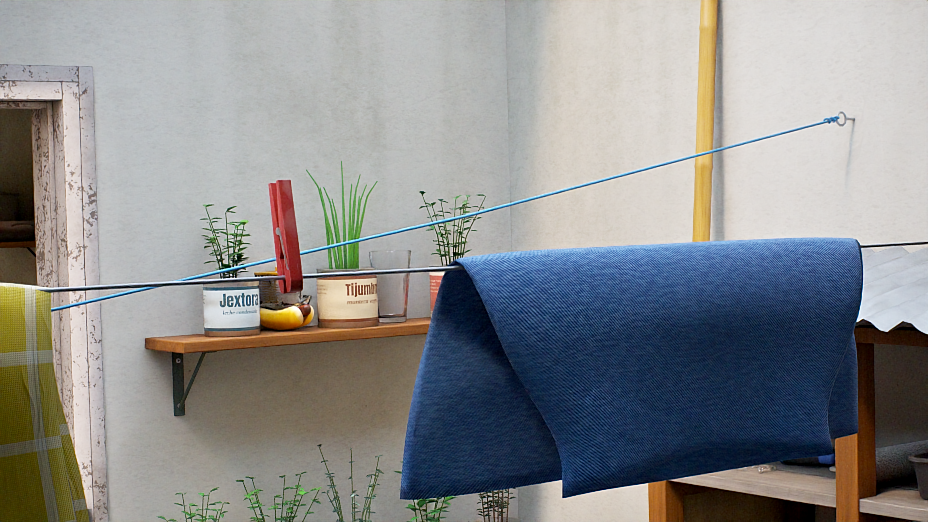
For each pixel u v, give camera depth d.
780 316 1.352
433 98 3.733
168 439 3.361
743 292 1.330
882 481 2.670
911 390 2.959
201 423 3.404
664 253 1.297
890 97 2.970
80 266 3.242
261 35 3.475
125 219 3.301
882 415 3.014
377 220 3.649
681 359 1.288
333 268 3.554
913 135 2.933
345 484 3.609
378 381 3.656
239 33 3.445
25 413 0.977
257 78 3.471
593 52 3.607
